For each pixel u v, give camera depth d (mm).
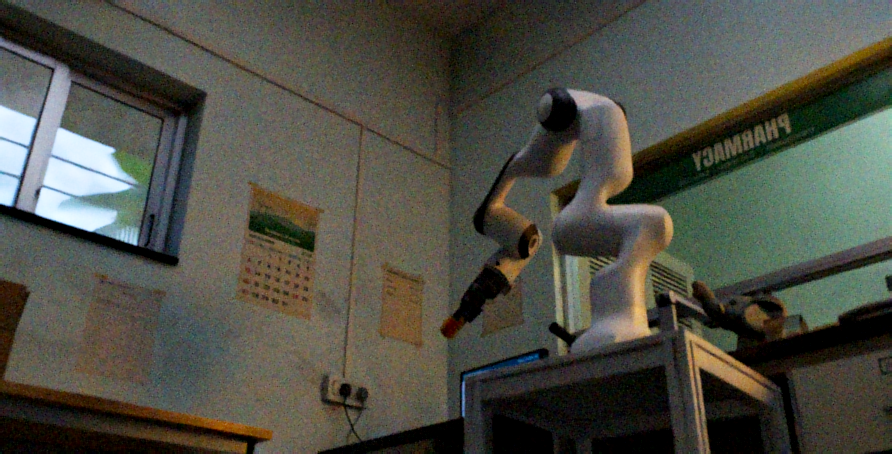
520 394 1479
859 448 1492
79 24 2631
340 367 2910
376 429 2932
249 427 2010
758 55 2645
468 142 3662
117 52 2700
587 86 3200
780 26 2617
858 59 2422
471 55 3866
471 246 3413
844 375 1553
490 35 3802
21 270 2257
